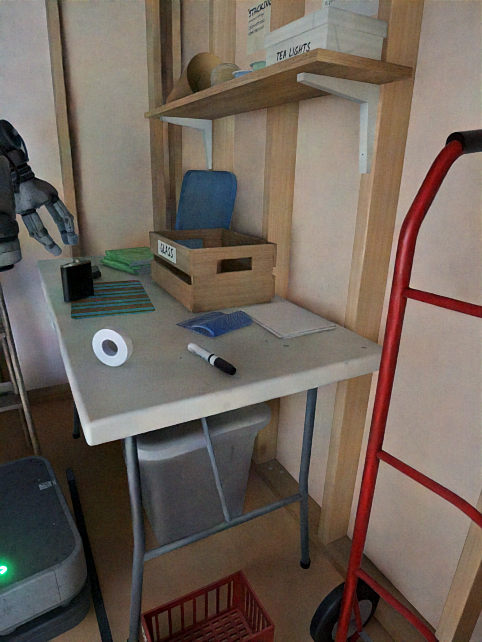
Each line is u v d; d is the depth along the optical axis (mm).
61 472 1546
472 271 787
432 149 823
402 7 765
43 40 1611
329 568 1192
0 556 918
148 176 1974
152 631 948
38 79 1647
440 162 561
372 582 777
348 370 804
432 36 783
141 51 1786
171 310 1060
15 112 1647
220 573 1171
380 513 1113
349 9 952
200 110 1243
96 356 794
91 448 1686
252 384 708
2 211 688
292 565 1200
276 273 1320
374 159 851
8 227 703
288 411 1467
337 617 912
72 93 1718
